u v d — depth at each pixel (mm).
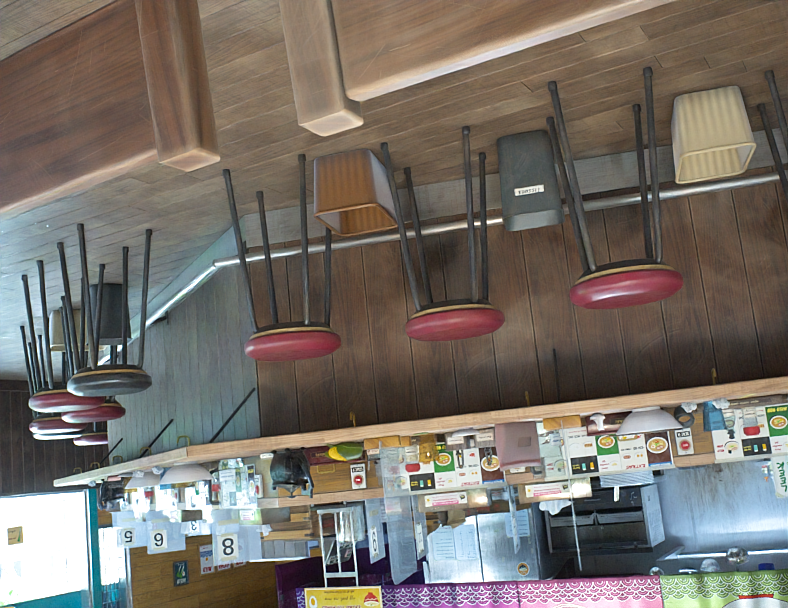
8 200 626
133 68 561
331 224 2962
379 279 3206
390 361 3149
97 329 3782
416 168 3038
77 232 3346
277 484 2918
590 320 3029
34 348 3810
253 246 3328
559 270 3078
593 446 3012
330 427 3156
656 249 2359
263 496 3350
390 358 3151
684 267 2992
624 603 4248
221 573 8770
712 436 2939
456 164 3040
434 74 486
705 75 2499
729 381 2904
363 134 2679
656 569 4375
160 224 3360
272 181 3013
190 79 538
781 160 2980
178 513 4580
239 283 3412
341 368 3182
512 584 4539
